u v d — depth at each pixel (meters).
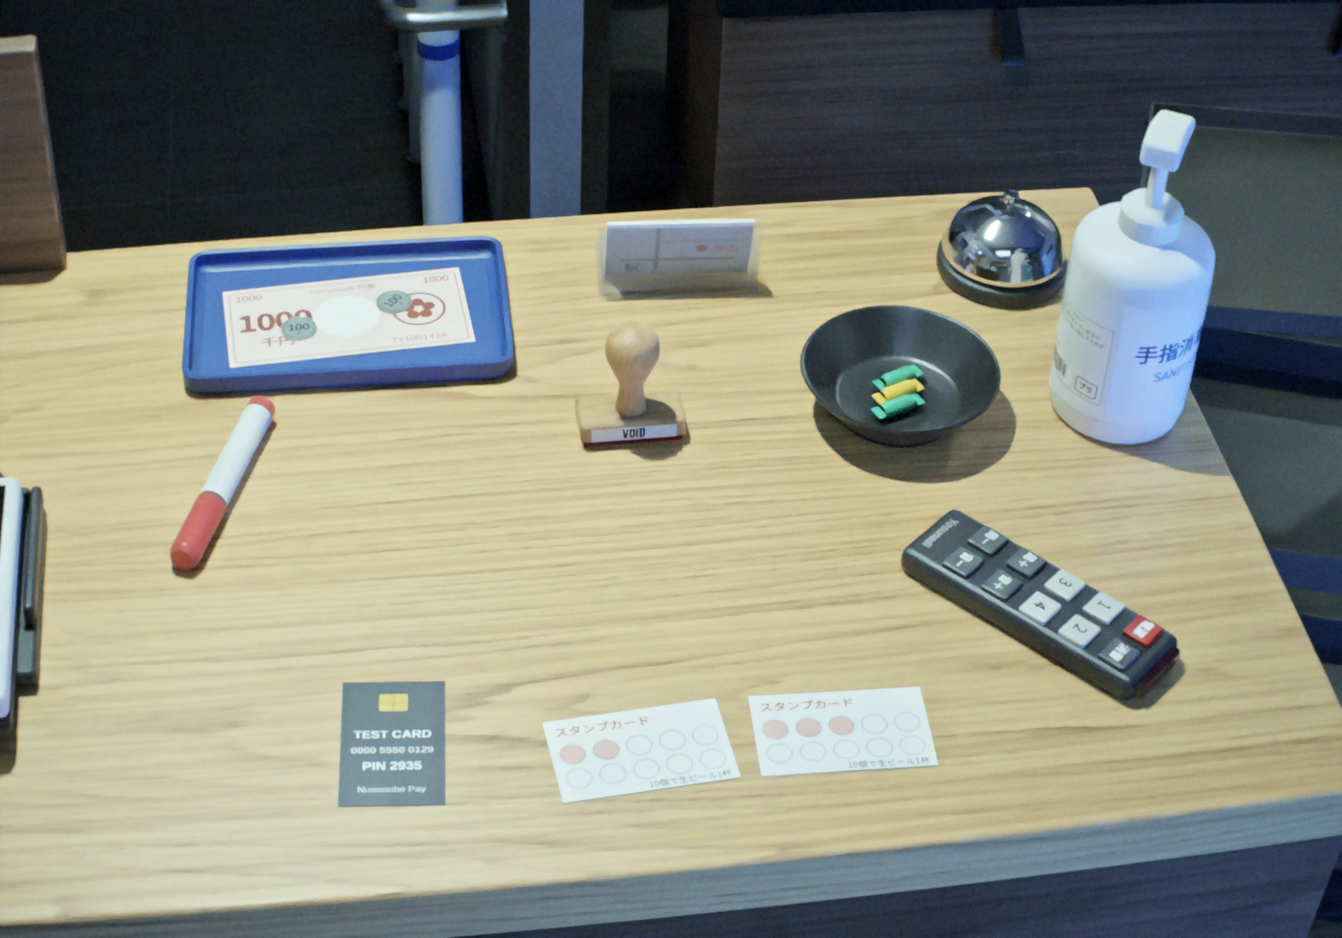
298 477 1.342
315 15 3.450
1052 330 1.472
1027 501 1.350
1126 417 1.370
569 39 2.619
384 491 1.336
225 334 1.430
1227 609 1.289
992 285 1.481
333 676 1.226
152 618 1.252
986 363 1.397
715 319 1.466
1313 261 1.866
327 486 1.337
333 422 1.379
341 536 1.307
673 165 3.178
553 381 1.415
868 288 1.496
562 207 2.773
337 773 1.176
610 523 1.323
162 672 1.223
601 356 1.435
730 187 2.906
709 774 1.185
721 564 1.302
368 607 1.266
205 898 1.112
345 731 1.197
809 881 1.161
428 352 1.423
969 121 2.894
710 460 1.366
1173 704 1.233
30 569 1.237
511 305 1.469
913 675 1.243
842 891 1.171
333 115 3.245
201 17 3.440
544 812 1.163
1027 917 1.231
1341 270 1.854
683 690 1.229
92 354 1.419
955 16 2.786
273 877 1.124
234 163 3.150
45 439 1.358
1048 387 1.429
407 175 3.139
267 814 1.154
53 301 1.458
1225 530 1.338
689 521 1.327
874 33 2.786
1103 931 1.253
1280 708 1.233
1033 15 2.802
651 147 3.209
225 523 1.311
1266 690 1.242
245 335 1.429
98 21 3.427
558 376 1.419
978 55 2.829
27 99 1.392
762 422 1.394
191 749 1.183
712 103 2.867
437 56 2.630
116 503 1.319
